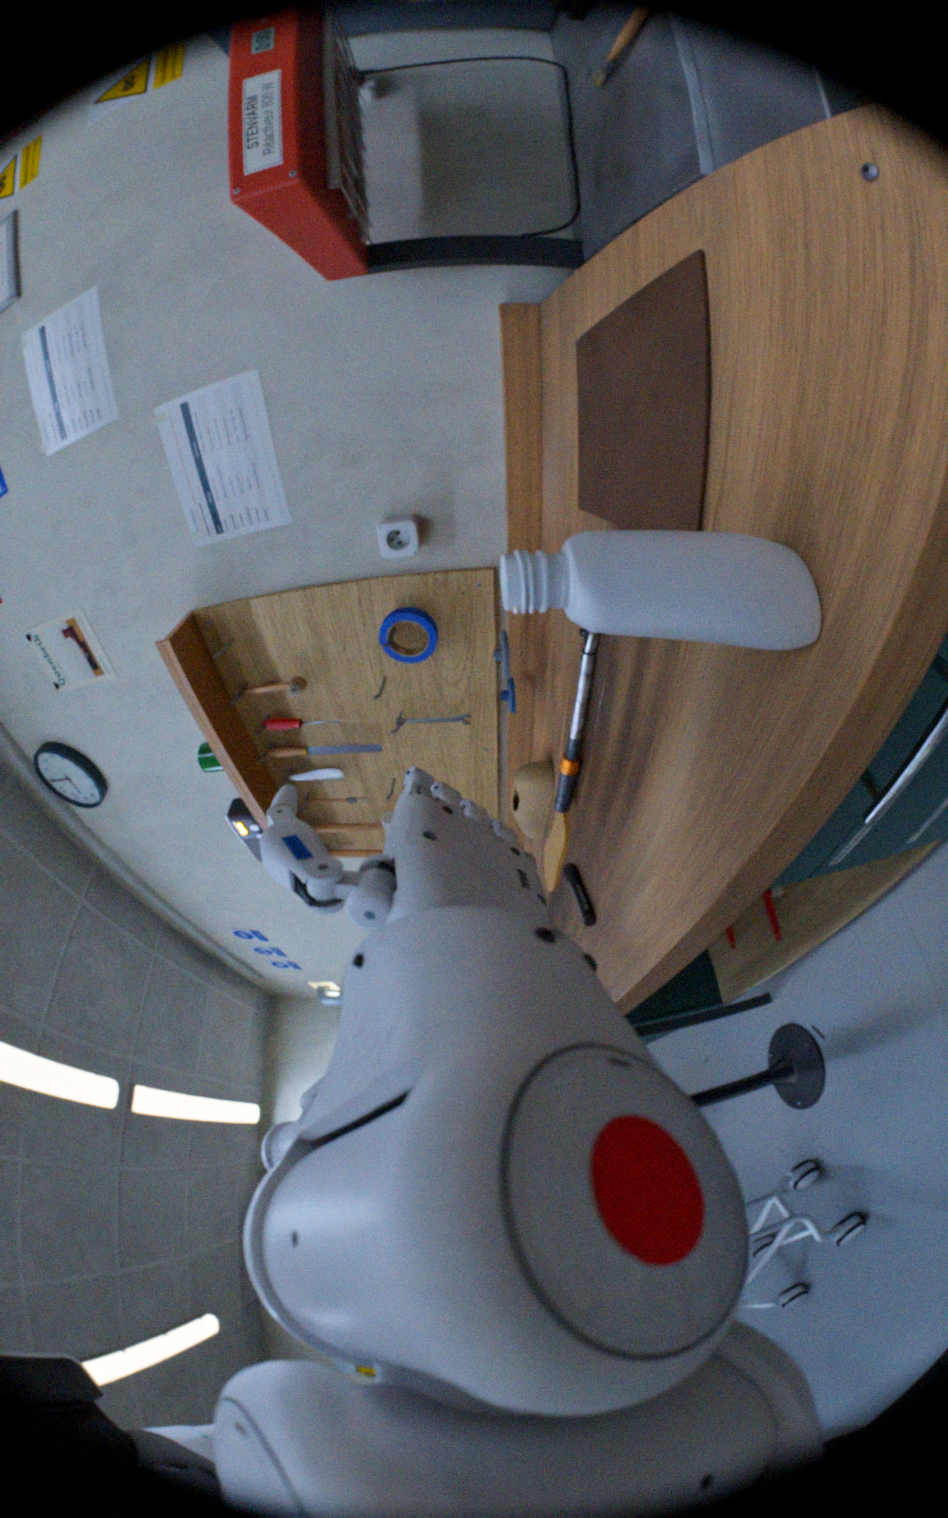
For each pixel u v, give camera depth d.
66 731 0.976
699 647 0.253
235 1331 0.843
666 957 0.335
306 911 1.811
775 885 0.375
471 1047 0.063
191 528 0.652
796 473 0.130
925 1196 0.290
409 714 1.007
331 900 0.155
